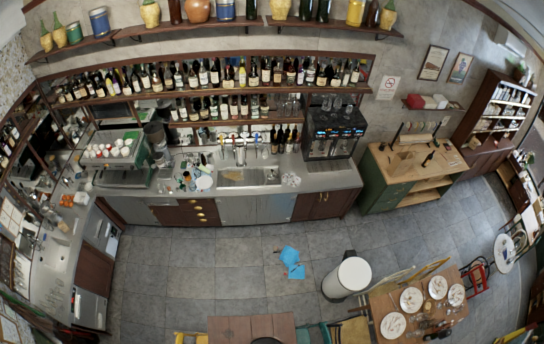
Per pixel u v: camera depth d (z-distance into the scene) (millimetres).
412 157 2246
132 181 2196
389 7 1652
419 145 2847
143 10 1359
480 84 2286
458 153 2740
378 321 1424
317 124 2131
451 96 2412
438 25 1747
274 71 1894
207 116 2166
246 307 2140
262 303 2182
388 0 1607
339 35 1840
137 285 2176
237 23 1491
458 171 2500
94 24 1335
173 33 1697
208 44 1808
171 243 2654
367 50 1952
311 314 2080
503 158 3138
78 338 1338
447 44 1893
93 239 1964
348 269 1874
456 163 2590
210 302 2154
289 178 2365
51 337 707
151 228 2777
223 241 2738
